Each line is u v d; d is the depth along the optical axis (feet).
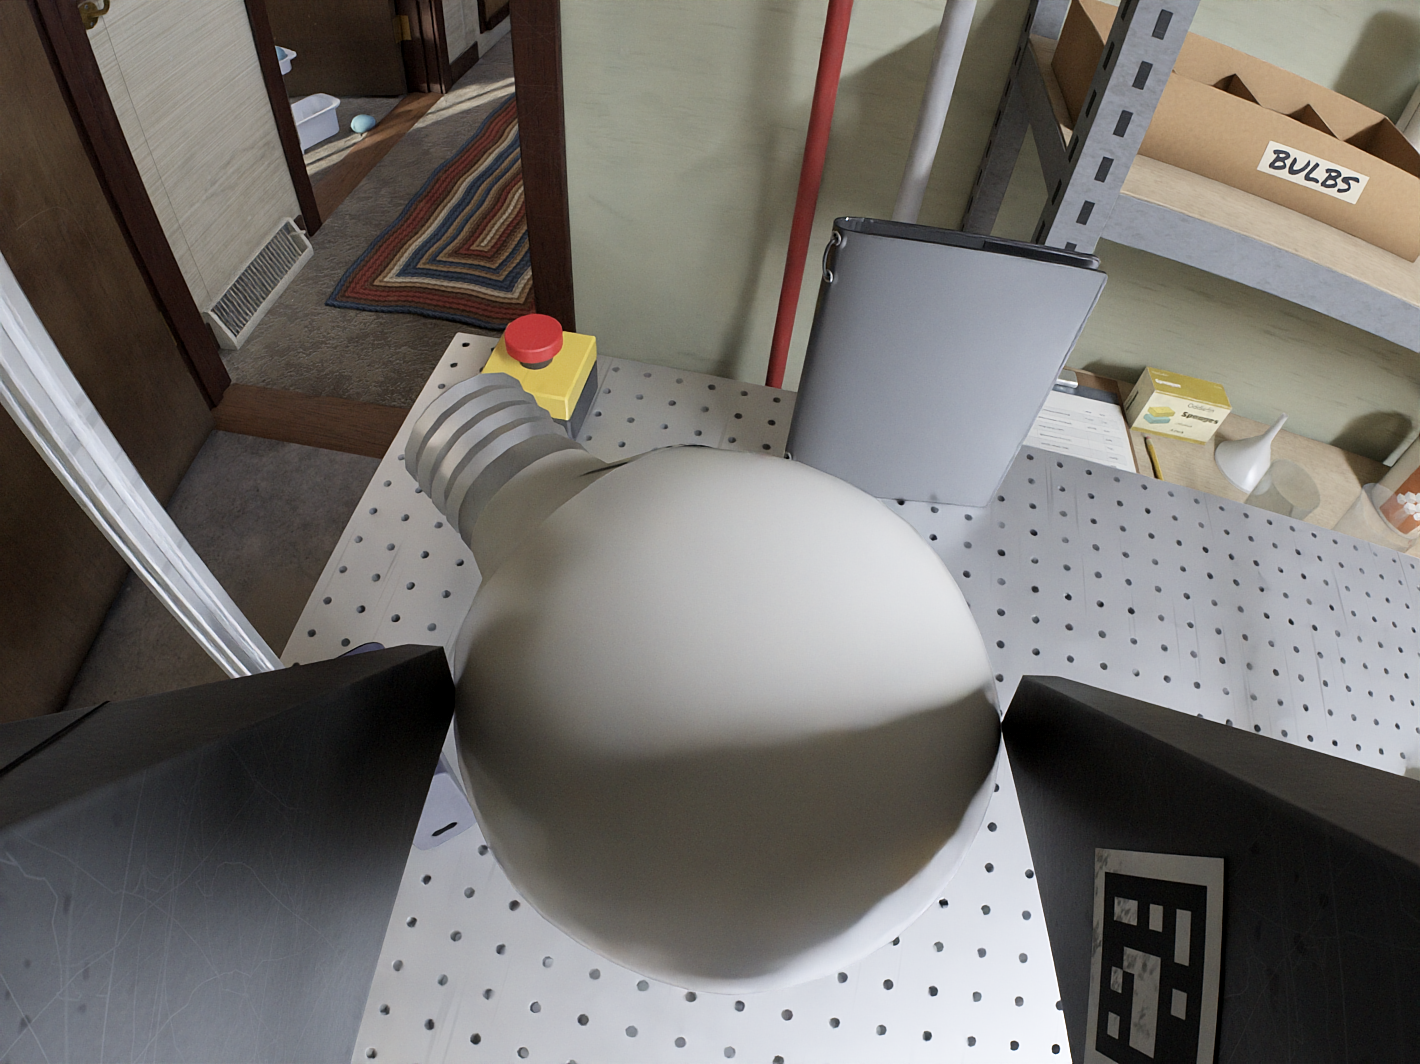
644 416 1.983
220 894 0.170
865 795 0.279
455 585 1.690
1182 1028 0.179
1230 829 0.177
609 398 2.009
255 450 4.979
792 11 2.396
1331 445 3.350
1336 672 1.710
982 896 1.401
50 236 3.136
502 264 6.113
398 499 1.801
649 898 0.284
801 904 0.281
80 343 3.561
